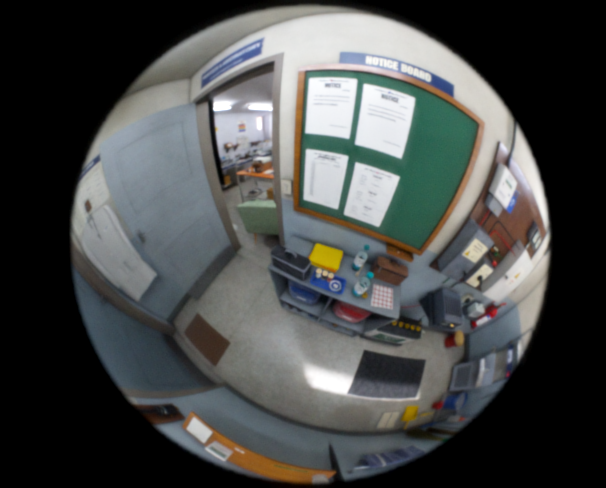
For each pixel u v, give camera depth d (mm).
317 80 302
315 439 287
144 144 284
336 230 867
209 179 1108
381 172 508
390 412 508
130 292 443
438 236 554
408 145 370
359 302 712
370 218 687
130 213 397
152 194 559
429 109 209
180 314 1135
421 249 632
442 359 823
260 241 2153
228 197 3179
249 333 1205
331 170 605
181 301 1197
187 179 842
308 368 1009
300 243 1000
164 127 363
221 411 302
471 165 233
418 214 539
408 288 910
